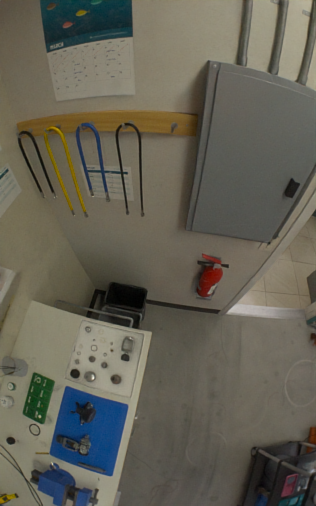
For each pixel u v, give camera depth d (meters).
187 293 1.502
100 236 1.107
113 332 0.812
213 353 1.536
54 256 1.081
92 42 0.356
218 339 1.610
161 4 0.257
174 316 1.755
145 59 0.396
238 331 1.643
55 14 0.268
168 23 0.302
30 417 0.539
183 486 0.797
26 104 0.524
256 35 0.276
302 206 0.668
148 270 1.316
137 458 0.983
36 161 0.741
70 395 0.634
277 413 1.129
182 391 1.349
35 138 0.646
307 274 1.966
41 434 0.506
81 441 0.494
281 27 0.224
